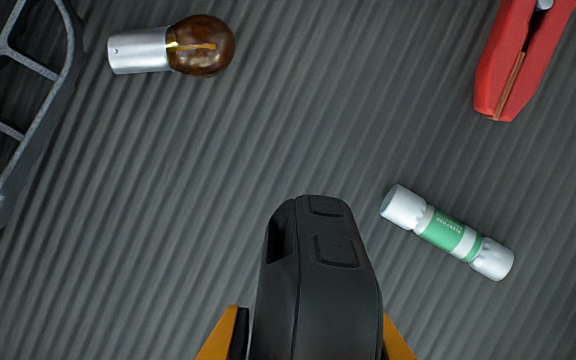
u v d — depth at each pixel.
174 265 0.274
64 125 0.265
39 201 0.270
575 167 0.271
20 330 0.277
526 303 0.278
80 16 0.260
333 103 0.266
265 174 0.269
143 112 0.265
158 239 0.272
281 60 0.263
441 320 0.279
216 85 0.264
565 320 0.280
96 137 0.266
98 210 0.270
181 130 0.266
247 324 0.127
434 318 0.278
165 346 0.279
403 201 0.258
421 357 0.281
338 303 0.102
